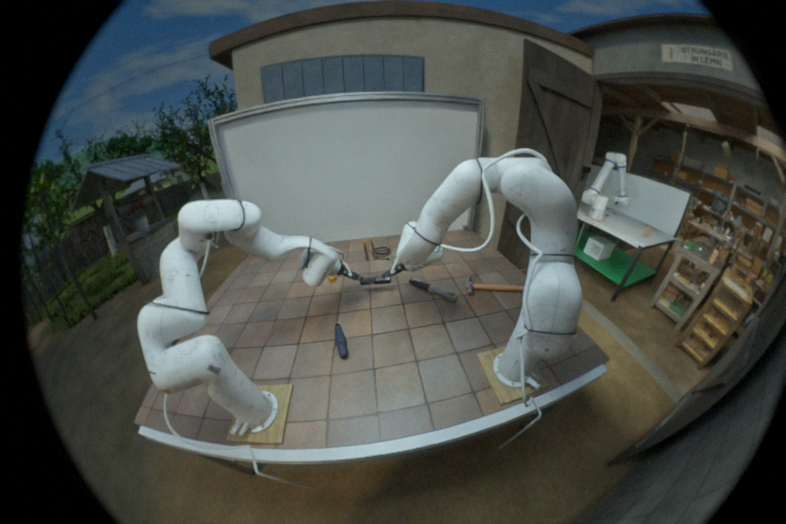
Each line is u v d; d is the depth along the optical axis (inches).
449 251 50.11
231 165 39.73
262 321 30.00
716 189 86.22
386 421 18.45
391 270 26.45
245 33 25.91
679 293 61.80
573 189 68.18
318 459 14.86
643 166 175.85
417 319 30.93
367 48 36.41
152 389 16.03
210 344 12.00
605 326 63.70
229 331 27.57
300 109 37.74
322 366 23.82
